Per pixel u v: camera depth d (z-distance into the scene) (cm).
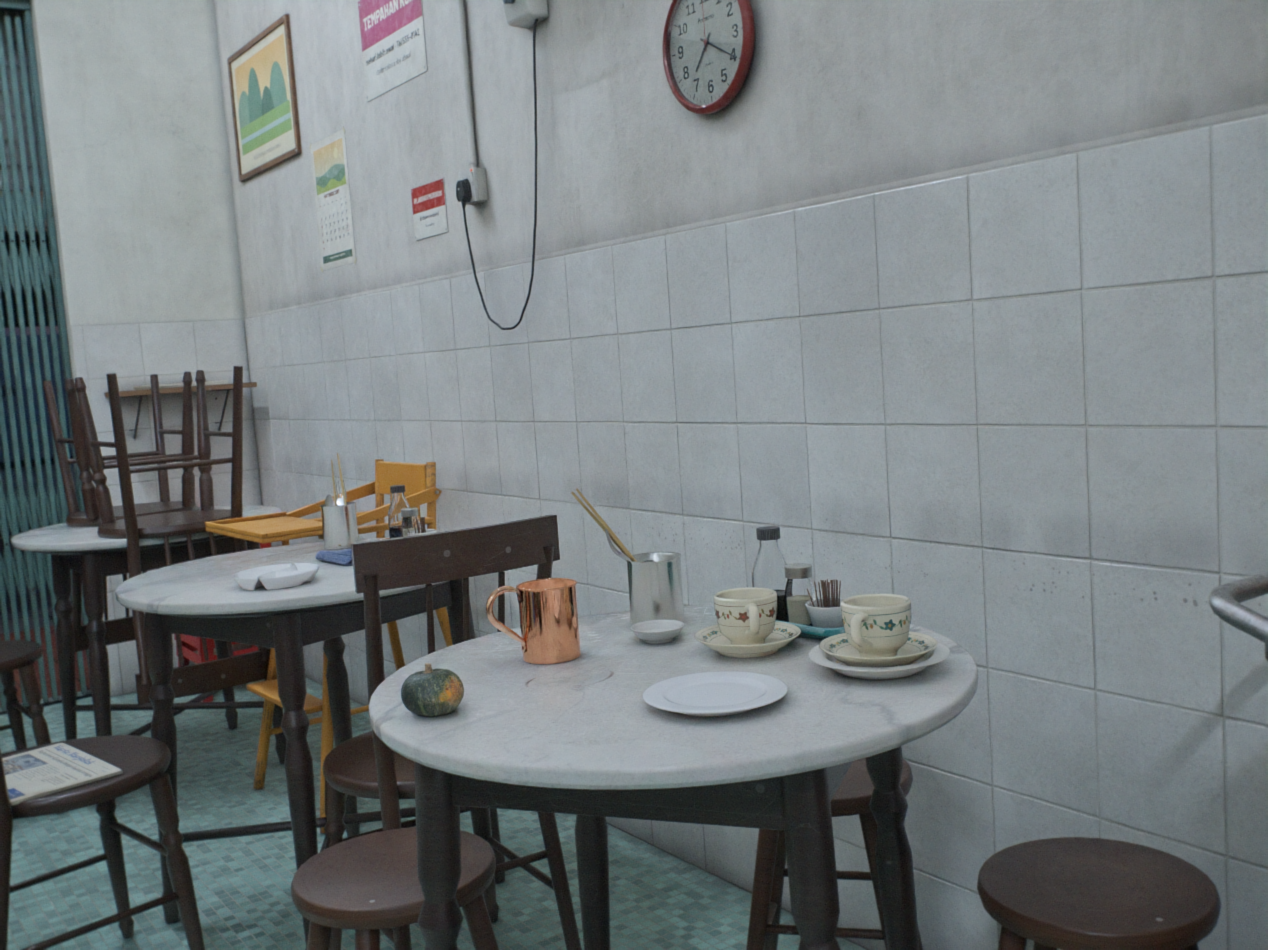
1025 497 191.2
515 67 300.8
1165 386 170.1
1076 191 178.0
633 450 276.9
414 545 199.5
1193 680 171.6
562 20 281.9
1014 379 190.5
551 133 290.9
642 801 134.7
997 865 161.5
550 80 288.7
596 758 123.1
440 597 262.4
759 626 156.4
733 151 238.8
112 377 317.4
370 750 230.1
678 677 146.0
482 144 318.2
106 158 455.6
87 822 330.1
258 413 485.2
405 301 364.8
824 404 225.2
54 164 445.5
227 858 298.4
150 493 468.8
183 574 262.4
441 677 141.2
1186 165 164.1
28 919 271.3
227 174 481.4
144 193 463.8
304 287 431.5
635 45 260.5
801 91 221.9
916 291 204.5
